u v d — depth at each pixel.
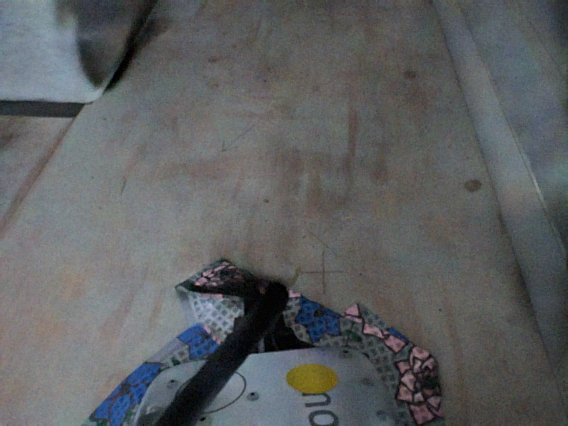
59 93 0.608
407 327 0.389
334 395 0.136
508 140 0.459
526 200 0.414
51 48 0.543
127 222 0.486
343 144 0.557
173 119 0.608
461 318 0.392
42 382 0.371
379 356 0.357
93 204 0.506
